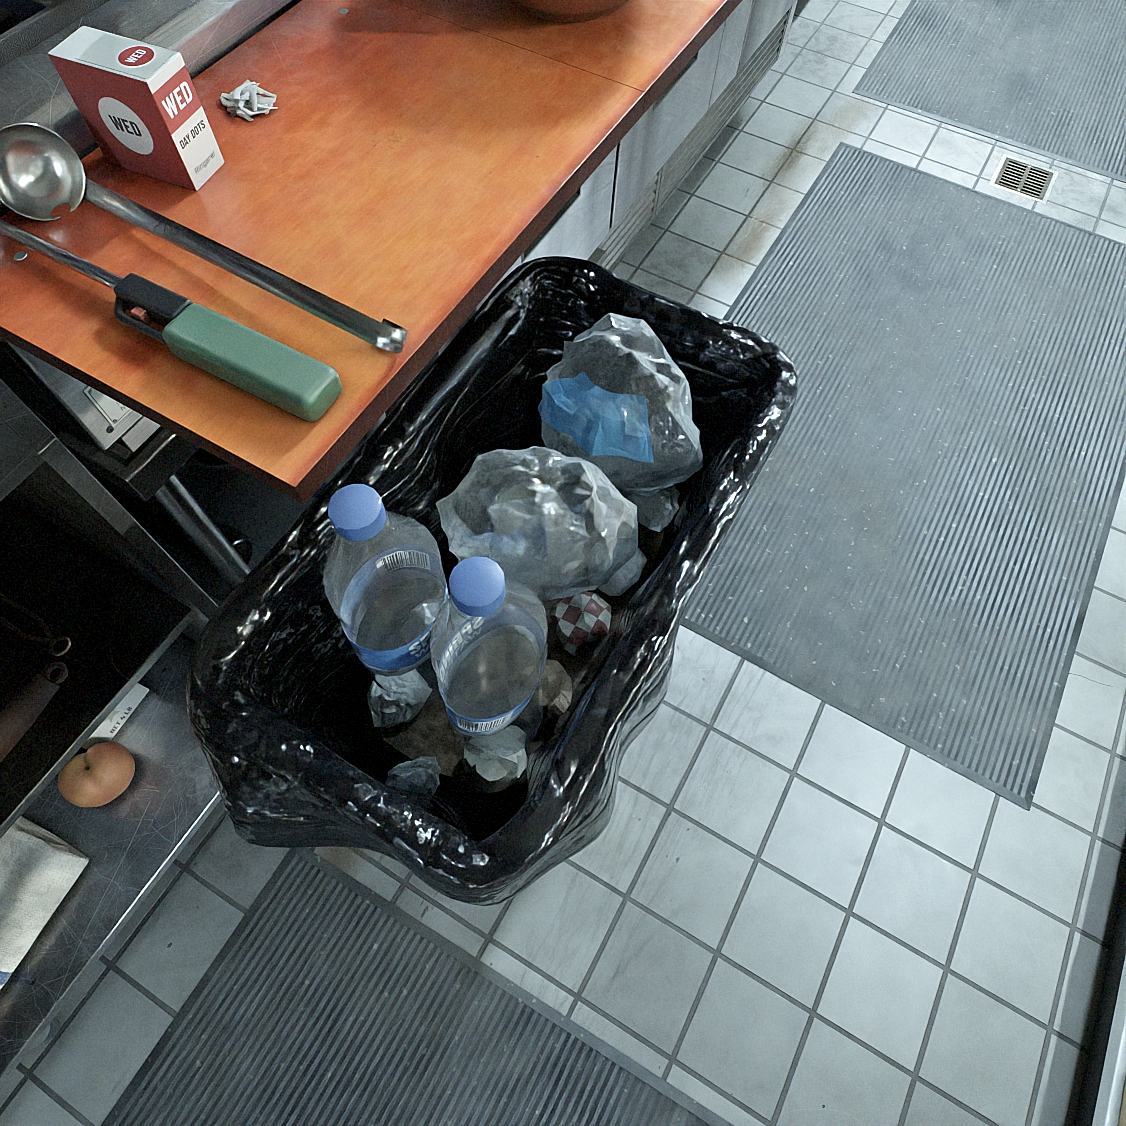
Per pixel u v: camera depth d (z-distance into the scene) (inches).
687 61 25.01
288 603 22.40
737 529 57.54
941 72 85.72
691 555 22.30
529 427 30.74
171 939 44.12
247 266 18.40
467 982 43.28
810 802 48.45
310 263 19.43
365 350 18.11
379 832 18.61
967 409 63.35
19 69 20.84
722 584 55.34
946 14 91.38
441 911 45.09
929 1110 41.07
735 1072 41.69
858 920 45.33
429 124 22.16
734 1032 42.55
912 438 61.80
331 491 23.11
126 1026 42.09
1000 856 47.17
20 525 34.92
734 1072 41.68
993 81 85.14
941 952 44.63
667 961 44.12
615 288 27.46
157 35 21.85
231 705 20.01
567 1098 40.86
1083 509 59.01
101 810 41.06
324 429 17.01
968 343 66.75
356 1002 42.71
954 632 53.96
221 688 20.29
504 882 18.25
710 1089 41.30
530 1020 42.45
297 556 22.16
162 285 18.96
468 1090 40.92
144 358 17.86
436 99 22.73
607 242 59.30
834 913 45.48
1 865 38.84
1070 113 82.68
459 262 19.55
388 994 42.93
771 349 26.17
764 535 57.31
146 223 19.47
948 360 65.79
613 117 22.50
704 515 22.98
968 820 48.14
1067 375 65.28
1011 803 48.68
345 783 19.02
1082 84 85.23
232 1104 40.44
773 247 71.97
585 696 20.75
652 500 30.36
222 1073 41.07
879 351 66.14
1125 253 72.53
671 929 44.90
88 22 21.95
